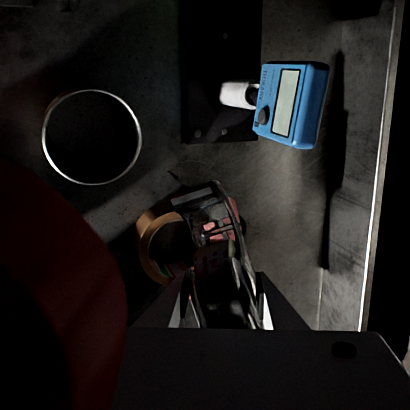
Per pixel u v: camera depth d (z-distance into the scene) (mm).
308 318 747
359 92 598
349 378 107
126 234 607
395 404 97
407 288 701
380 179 587
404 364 714
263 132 443
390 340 745
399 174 691
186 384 105
